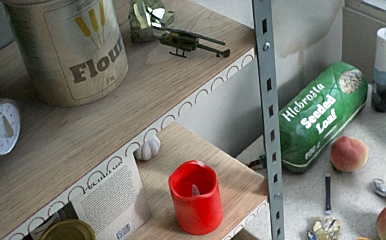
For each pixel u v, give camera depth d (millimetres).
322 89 1358
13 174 671
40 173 666
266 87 837
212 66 760
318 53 1549
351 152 1287
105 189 879
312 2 1423
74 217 879
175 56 785
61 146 693
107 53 718
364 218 1242
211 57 773
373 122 1436
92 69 712
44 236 830
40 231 900
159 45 807
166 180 1048
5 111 677
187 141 1109
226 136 1407
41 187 651
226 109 1359
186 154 1086
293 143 1281
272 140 917
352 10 1521
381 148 1373
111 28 713
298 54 1479
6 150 689
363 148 1297
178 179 946
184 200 895
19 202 639
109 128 704
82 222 839
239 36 797
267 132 893
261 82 822
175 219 985
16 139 701
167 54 790
